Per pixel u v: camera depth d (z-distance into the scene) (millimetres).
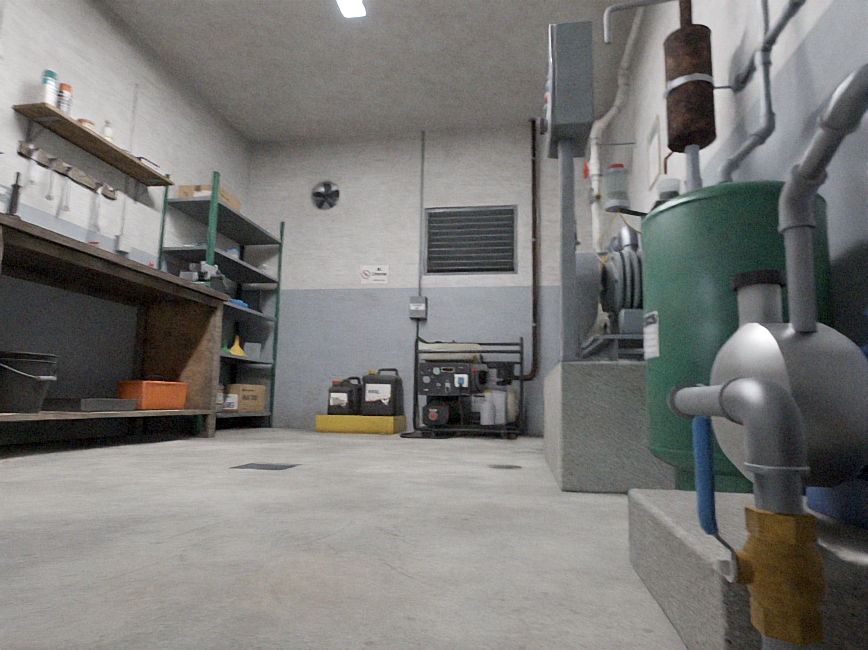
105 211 3167
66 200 2833
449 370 3665
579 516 1191
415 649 540
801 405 546
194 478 1624
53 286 2763
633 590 724
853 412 538
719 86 1782
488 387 3916
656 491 823
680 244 1106
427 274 4457
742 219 1036
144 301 3401
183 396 3182
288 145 4813
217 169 4334
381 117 4397
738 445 614
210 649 531
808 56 1330
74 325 2947
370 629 585
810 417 545
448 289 4389
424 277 4437
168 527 1017
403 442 3160
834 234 1220
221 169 4392
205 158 4170
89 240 3050
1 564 779
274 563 810
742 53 1727
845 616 428
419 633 577
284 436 3449
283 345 4563
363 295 4504
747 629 438
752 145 1216
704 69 1732
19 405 2118
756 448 410
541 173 4390
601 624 610
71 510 1147
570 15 3197
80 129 2772
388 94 4064
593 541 977
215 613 619
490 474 1848
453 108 4240
